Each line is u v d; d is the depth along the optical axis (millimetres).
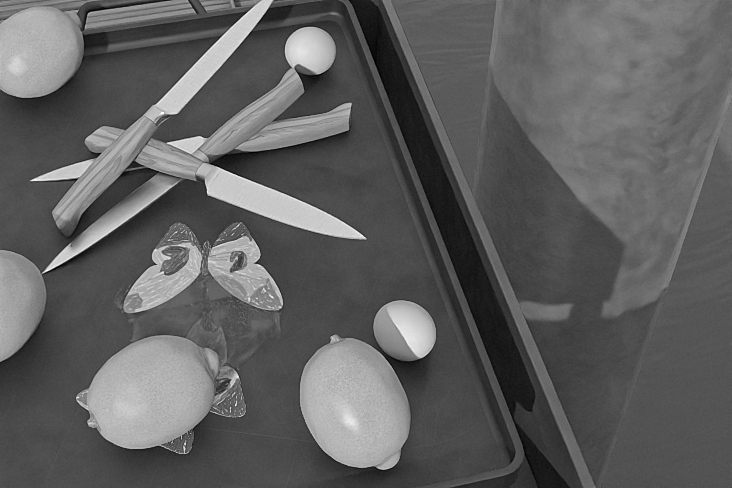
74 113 1115
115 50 1170
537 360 962
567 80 1283
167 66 1158
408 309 924
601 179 1366
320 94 1138
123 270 999
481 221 1054
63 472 880
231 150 1063
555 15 1234
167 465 885
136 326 962
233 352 950
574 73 1272
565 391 1688
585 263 1478
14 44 1075
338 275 1001
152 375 850
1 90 1132
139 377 849
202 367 871
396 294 990
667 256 1519
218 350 950
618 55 1230
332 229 962
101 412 851
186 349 871
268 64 1163
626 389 1748
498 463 892
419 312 924
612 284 1508
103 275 996
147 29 1168
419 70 1176
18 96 1099
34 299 919
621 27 1202
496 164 1463
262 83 1146
